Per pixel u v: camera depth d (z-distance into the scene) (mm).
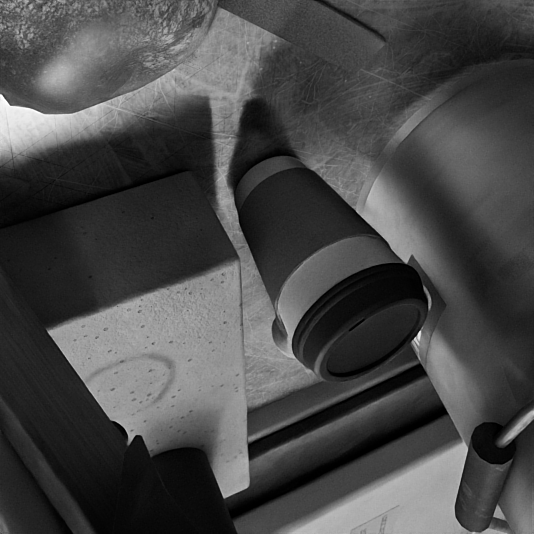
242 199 356
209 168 353
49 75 217
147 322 297
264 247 325
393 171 387
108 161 323
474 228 330
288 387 516
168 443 363
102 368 303
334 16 322
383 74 366
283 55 330
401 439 592
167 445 363
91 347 291
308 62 339
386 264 292
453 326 329
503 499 306
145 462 162
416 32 359
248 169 365
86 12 205
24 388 176
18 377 177
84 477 171
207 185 359
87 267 298
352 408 541
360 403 544
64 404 184
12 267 299
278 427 534
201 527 336
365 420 558
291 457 541
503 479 288
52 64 214
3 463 164
